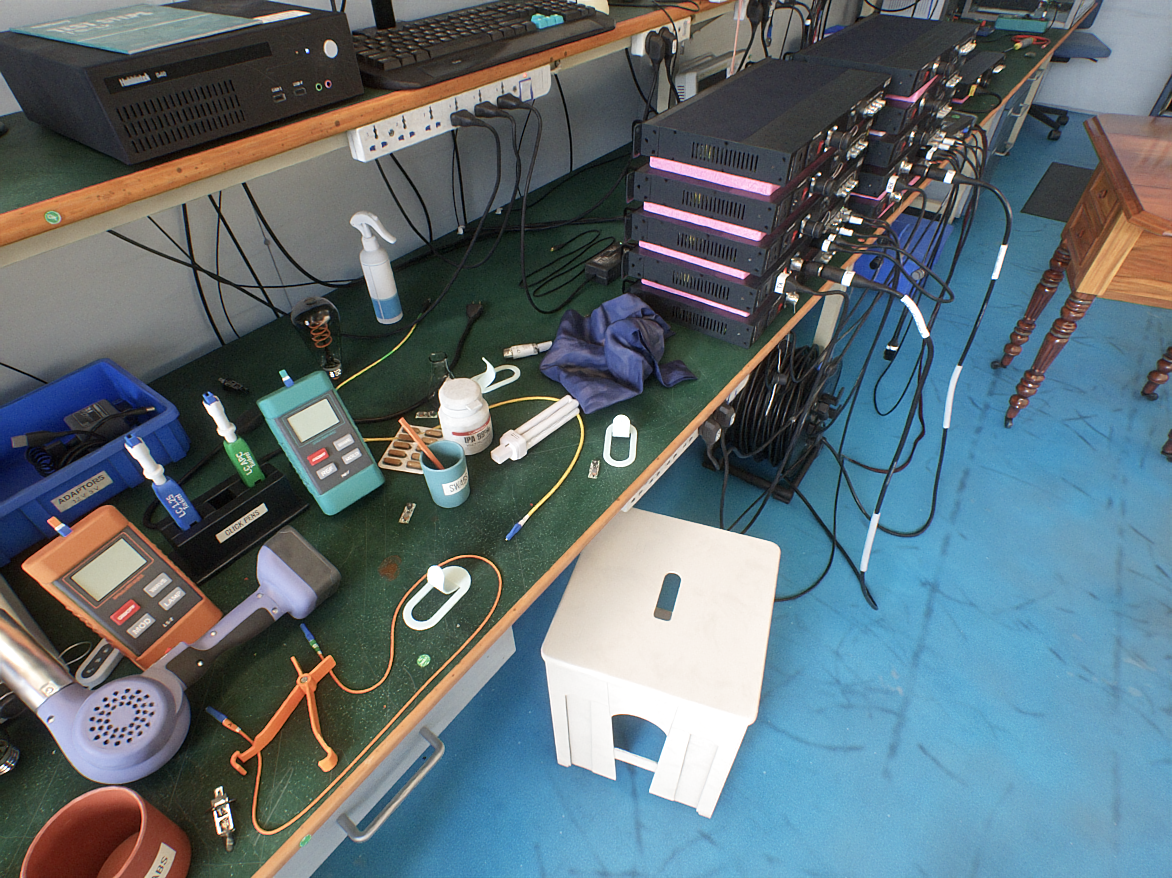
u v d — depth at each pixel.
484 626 0.674
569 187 1.512
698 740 0.969
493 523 0.776
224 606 0.697
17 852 0.529
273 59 0.662
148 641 0.616
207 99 0.628
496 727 1.286
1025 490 1.724
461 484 0.776
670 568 1.028
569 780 1.212
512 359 1.018
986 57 2.086
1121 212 1.459
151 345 1.016
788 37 2.322
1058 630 1.423
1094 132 1.677
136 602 0.610
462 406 0.805
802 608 1.472
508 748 1.256
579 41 0.977
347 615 0.686
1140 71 3.717
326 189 1.141
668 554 1.048
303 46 0.680
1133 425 1.904
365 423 0.912
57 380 0.872
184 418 0.926
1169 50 3.600
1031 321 1.957
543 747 1.256
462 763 1.237
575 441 0.878
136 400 0.912
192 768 0.575
